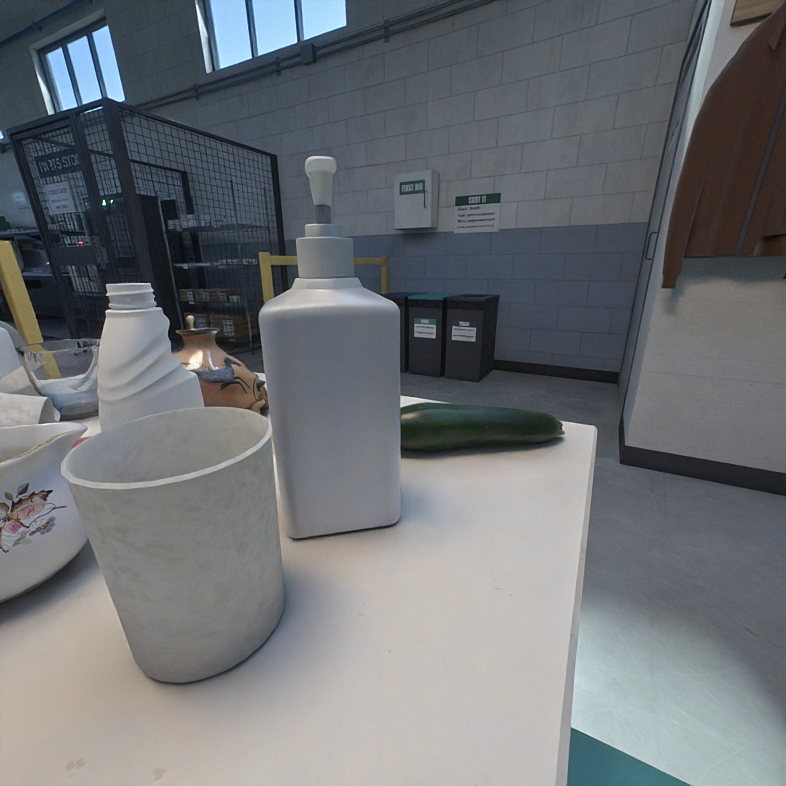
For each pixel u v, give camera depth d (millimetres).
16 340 830
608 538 1378
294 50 3622
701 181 1395
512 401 2781
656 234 2117
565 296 3162
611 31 2577
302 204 4072
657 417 1766
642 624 1049
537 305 3284
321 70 3557
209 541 160
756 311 1502
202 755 156
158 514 147
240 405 475
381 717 167
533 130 2929
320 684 180
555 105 2823
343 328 234
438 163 3318
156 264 4562
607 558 1284
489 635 203
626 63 2586
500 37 2861
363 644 199
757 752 786
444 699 174
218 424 221
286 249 4341
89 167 3017
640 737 804
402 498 325
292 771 150
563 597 226
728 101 1308
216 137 3435
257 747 158
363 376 246
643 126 2634
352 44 3332
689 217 1435
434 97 3181
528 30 2774
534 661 190
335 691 177
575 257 3046
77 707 174
